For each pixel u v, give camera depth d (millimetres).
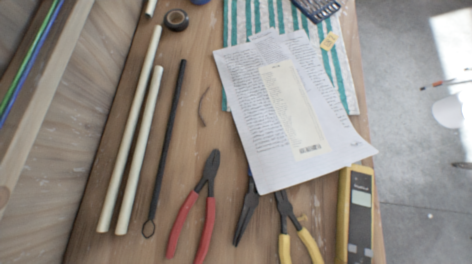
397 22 1487
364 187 281
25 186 216
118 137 332
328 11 400
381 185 1121
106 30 319
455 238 1037
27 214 222
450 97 1171
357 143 313
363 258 254
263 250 280
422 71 1353
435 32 1457
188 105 350
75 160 285
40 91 182
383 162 1161
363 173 287
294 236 285
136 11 404
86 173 311
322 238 284
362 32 1458
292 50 380
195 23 408
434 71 1353
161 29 396
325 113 339
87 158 309
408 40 1435
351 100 347
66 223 281
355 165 291
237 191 305
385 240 1034
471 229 1050
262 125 326
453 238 1037
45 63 187
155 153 323
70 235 291
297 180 292
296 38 389
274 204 299
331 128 333
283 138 316
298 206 298
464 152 1178
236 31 395
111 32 332
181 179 310
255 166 301
